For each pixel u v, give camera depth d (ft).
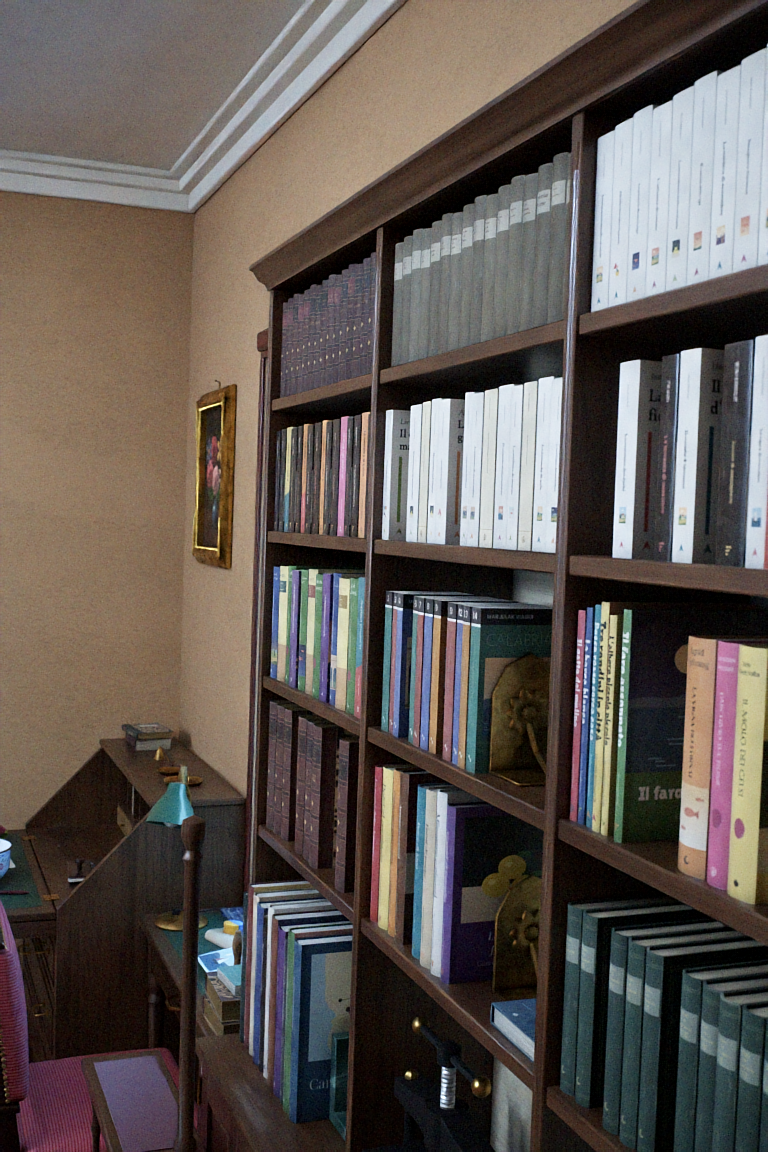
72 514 13.903
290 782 7.646
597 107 4.255
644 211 4.021
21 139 12.768
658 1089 3.905
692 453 3.760
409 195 5.684
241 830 11.480
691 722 3.732
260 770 8.052
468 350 5.171
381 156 8.565
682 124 3.828
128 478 14.100
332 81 9.597
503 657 5.162
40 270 13.643
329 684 6.952
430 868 5.553
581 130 4.301
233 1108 7.125
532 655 5.187
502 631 5.154
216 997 8.541
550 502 4.561
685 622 4.130
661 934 4.100
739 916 3.439
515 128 4.679
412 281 5.867
